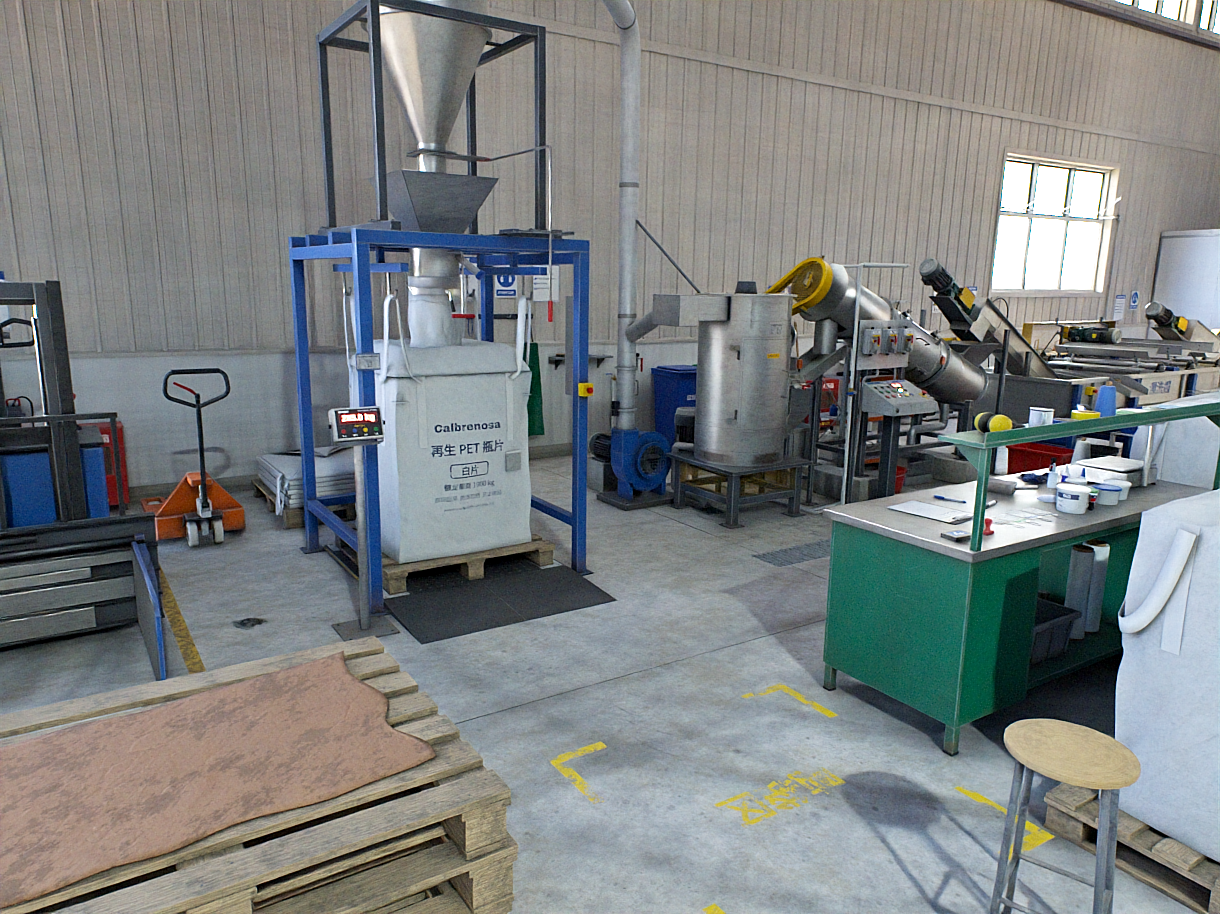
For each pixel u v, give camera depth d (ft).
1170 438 15.727
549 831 9.580
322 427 25.382
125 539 14.357
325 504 19.137
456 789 6.393
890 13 34.940
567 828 9.637
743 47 31.308
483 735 11.550
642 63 29.153
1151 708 9.074
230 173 22.957
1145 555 9.003
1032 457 26.972
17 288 13.539
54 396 13.824
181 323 22.941
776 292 23.819
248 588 16.843
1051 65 41.209
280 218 23.812
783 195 33.604
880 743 11.539
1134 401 29.598
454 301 17.249
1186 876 8.627
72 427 13.964
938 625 11.225
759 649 14.396
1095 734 7.694
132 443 22.781
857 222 36.083
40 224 20.966
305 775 6.522
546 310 28.804
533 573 17.533
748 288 21.747
